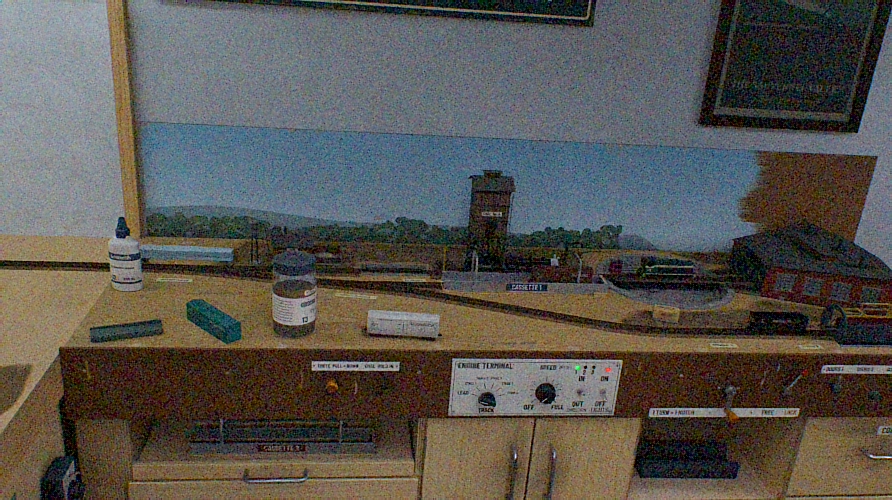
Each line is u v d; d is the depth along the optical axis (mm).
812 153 2135
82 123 1868
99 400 1480
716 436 2038
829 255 1926
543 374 1568
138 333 1507
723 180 2134
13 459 1249
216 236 2024
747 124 2071
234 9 1834
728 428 2042
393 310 1706
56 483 1359
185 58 1861
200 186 1970
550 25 1934
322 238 2060
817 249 1959
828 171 2161
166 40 1842
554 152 2047
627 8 1940
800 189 2172
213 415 1522
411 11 1864
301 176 1991
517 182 2066
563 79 1988
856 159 2158
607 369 1577
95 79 1835
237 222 2017
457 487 1675
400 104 1963
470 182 2051
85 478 1579
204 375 1487
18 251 1853
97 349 1441
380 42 1901
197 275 1801
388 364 1525
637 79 2011
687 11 1961
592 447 1678
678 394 1633
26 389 1317
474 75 1957
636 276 1979
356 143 1976
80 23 1786
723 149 2100
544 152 2044
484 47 1934
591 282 1864
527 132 2029
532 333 1652
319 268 1874
